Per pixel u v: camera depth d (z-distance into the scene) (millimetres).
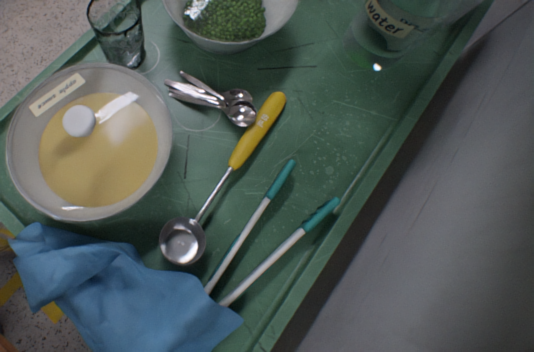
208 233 432
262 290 407
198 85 494
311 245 424
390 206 488
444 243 321
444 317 260
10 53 1597
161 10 562
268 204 444
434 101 638
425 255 335
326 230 427
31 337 1172
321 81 509
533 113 338
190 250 420
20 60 1582
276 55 527
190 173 461
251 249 424
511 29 543
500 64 488
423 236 361
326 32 541
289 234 430
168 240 425
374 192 588
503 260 247
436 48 527
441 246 322
